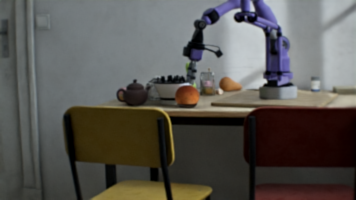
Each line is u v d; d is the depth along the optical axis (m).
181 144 2.915
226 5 2.148
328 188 2.086
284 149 1.730
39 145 3.121
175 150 2.927
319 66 2.694
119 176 3.022
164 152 1.744
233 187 2.874
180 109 2.129
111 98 2.978
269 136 1.729
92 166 3.055
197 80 2.853
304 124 1.698
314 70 2.703
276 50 2.233
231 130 2.841
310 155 1.719
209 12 2.120
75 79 3.017
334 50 2.667
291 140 1.718
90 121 1.825
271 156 1.744
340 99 2.306
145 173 2.983
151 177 2.852
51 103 3.070
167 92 2.238
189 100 2.141
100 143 1.833
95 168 3.052
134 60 2.922
